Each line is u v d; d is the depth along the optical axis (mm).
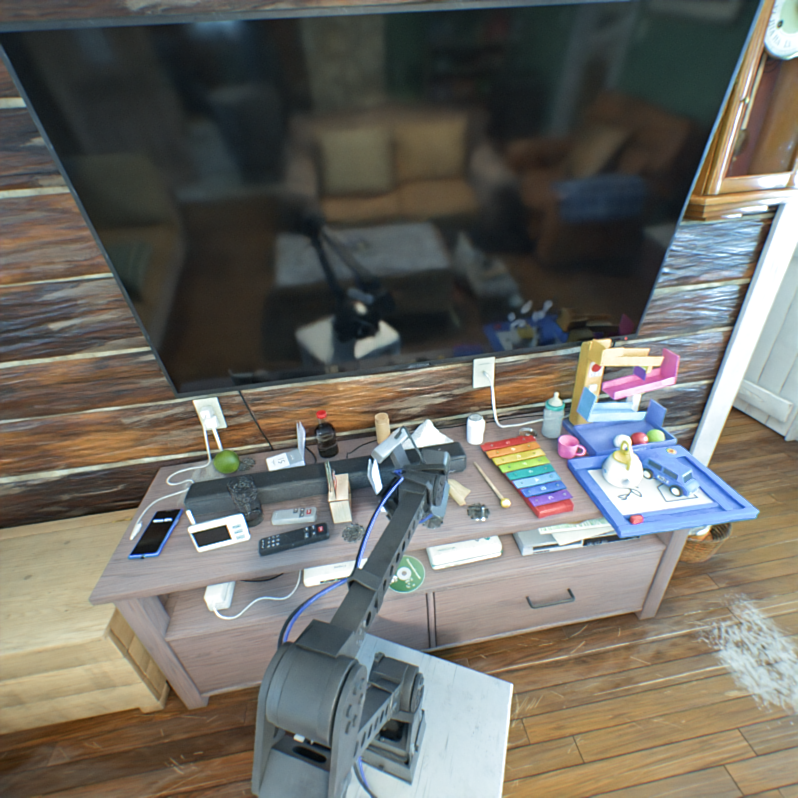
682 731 1095
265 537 992
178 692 1169
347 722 358
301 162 797
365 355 1101
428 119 785
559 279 1049
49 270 1018
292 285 948
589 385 1193
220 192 807
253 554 973
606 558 1164
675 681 1196
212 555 979
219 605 1091
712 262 1279
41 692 1100
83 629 1004
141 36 653
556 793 1007
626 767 1040
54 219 970
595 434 1251
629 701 1161
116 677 1117
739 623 1324
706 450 1667
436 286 1007
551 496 1024
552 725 1126
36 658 1030
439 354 1138
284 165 795
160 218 819
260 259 900
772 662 1221
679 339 1408
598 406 1228
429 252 950
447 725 759
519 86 775
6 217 952
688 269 1280
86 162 743
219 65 689
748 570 1481
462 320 1080
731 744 1064
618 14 731
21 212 951
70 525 1316
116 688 1141
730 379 1498
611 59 772
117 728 1196
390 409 1373
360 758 660
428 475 733
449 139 812
